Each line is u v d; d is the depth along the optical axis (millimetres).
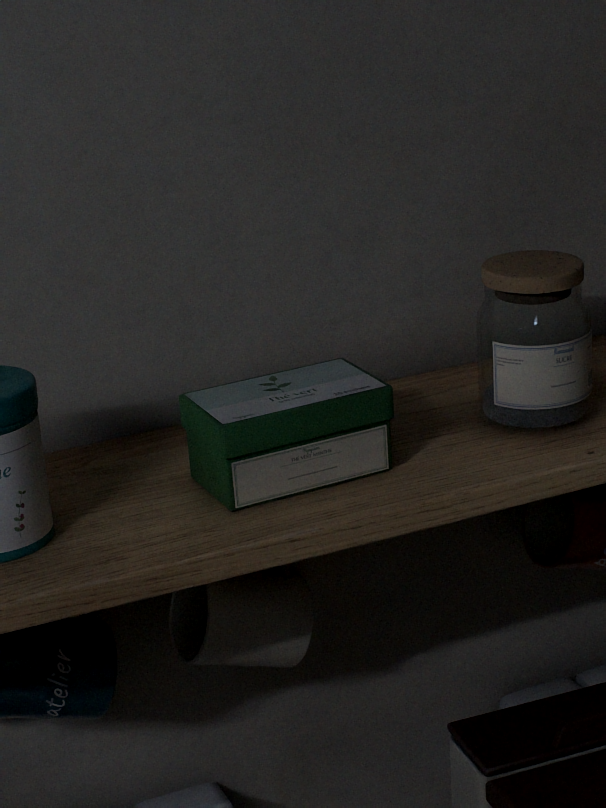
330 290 1282
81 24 1139
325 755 1419
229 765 1382
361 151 1256
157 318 1230
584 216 1357
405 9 1234
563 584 1468
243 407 1100
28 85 1137
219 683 1352
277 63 1207
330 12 1211
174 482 1152
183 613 1277
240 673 1357
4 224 1161
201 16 1172
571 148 1331
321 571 1359
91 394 1228
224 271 1241
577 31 1300
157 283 1222
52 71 1141
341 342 1300
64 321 1201
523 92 1297
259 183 1230
